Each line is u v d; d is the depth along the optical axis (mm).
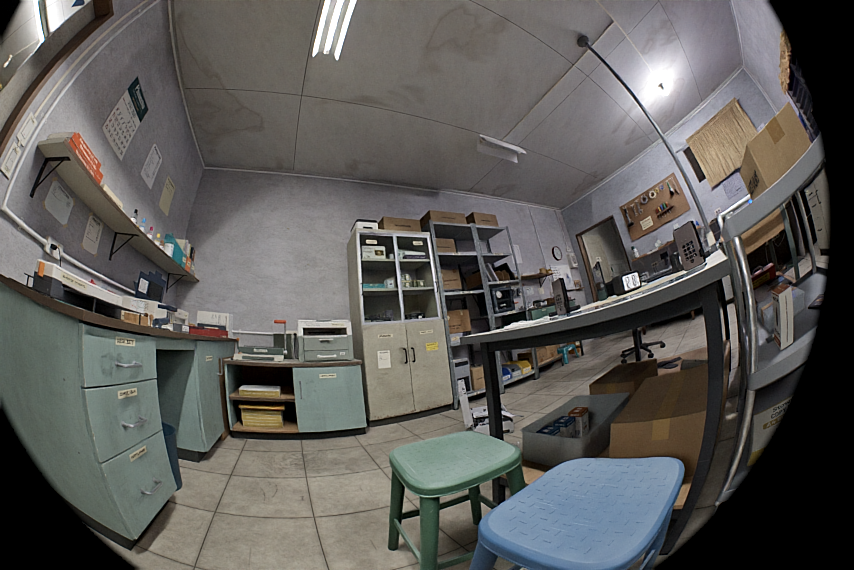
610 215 3615
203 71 1550
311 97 2063
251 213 2567
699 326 1350
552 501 186
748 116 947
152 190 1447
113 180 937
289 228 2661
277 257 2484
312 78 1885
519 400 1826
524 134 2713
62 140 365
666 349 1405
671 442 198
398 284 2360
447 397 1995
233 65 1595
